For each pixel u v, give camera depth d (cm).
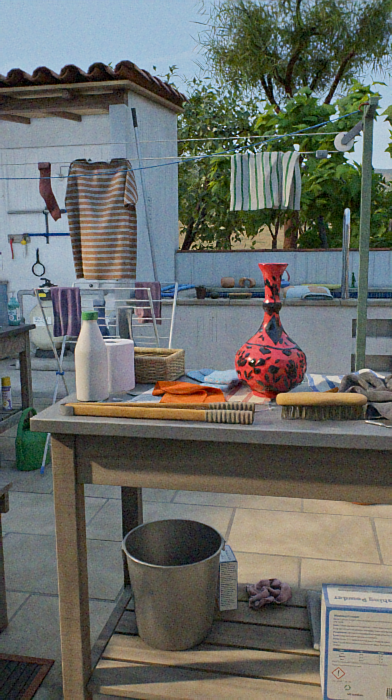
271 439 110.3
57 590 203.5
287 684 130.5
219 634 147.9
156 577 136.9
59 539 125.5
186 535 159.1
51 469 318.3
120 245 326.5
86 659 131.3
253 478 116.3
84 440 121.9
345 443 107.8
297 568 216.5
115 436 120.5
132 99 458.0
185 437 113.4
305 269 588.7
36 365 590.2
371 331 434.5
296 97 709.4
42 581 209.3
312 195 693.0
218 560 144.3
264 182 307.8
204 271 608.2
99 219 327.2
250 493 116.9
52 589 204.2
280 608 158.4
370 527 247.9
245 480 116.7
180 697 127.1
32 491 288.7
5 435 378.7
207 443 117.0
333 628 122.8
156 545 158.4
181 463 118.7
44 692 156.2
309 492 114.6
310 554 226.5
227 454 116.6
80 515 126.0
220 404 119.8
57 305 292.2
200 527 157.2
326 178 633.0
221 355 446.3
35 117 612.1
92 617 188.2
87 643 131.7
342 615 122.1
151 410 116.6
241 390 140.5
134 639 146.2
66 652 129.6
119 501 276.3
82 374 130.6
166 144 567.7
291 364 127.3
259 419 116.6
